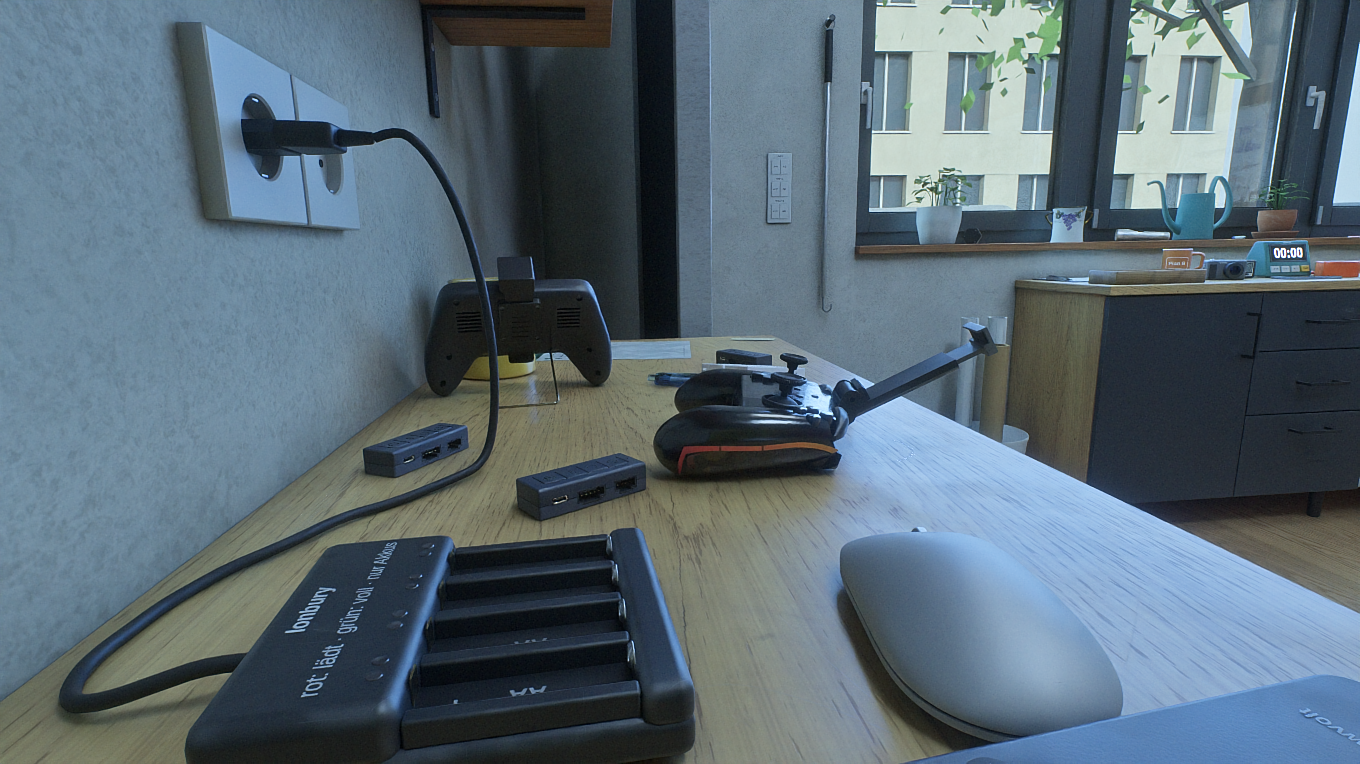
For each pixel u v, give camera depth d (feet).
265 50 1.170
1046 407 7.295
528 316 1.812
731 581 0.810
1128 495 6.762
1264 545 6.681
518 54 5.280
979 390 7.941
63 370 0.705
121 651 0.688
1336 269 6.976
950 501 1.051
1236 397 6.688
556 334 1.903
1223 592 0.763
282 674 0.507
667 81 3.878
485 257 3.365
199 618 0.748
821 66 7.039
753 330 7.495
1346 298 6.616
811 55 7.007
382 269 1.756
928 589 0.618
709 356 2.534
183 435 0.901
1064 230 7.860
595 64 6.788
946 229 7.516
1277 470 6.905
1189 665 0.633
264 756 0.455
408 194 2.027
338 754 0.465
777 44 6.948
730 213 7.222
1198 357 6.556
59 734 0.568
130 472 0.798
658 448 1.176
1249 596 0.754
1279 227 8.069
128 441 0.796
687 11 2.986
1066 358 6.951
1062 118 8.096
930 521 0.976
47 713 0.595
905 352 7.746
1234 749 0.445
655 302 5.435
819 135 7.171
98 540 0.744
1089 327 6.606
